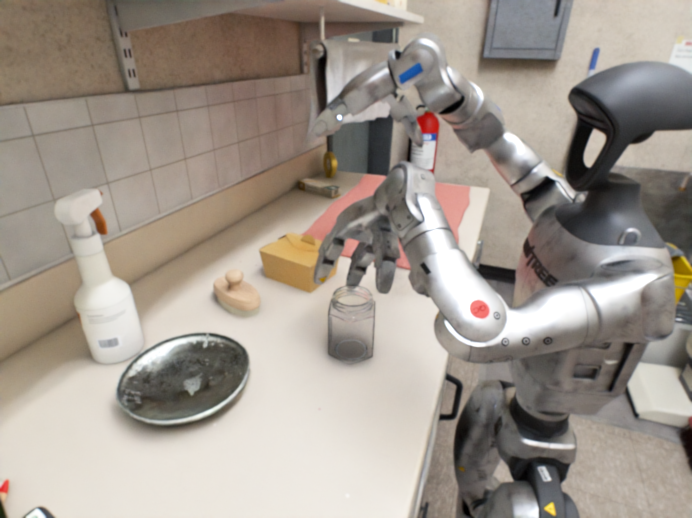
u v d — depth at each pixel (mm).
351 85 577
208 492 433
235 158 1063
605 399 567
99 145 703
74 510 413
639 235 475
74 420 513
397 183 487
